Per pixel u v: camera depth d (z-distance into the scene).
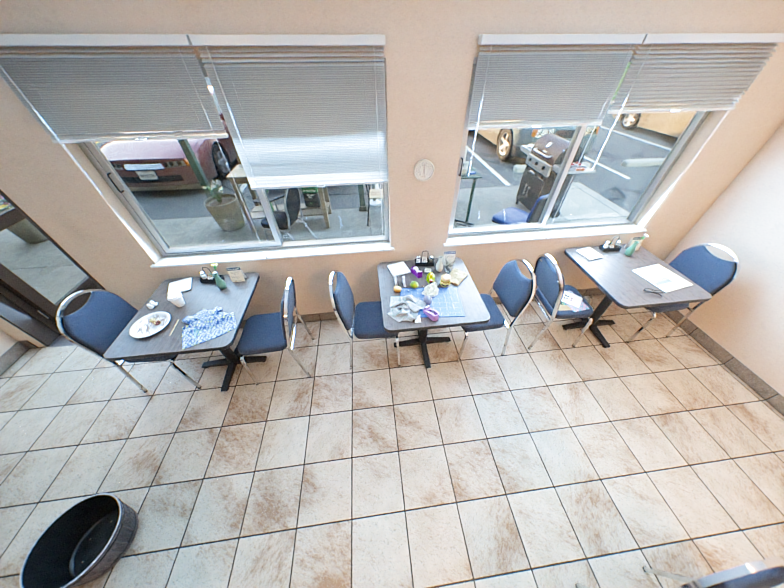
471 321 1.814
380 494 1.714
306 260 2.260
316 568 1.474
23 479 1.783
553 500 1.690
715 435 1.968
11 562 1.498
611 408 2.114
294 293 2.174
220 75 1.376
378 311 2.258
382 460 1.854
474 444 1.927
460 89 1.569
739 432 1.983
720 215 2.339
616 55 1.519
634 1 1.402
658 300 1.955
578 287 2.951
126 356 1.618
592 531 1.583
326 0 1.265
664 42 1.488
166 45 1.260
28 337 2.464
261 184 1.767
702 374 2.329
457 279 2.101
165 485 1.754
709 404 2.136
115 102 1.391
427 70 1.490
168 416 2.080
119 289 2.228
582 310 2.263
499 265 2.576
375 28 1.350
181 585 1.430
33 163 1.561
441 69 1.495
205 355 2.487
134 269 2.117
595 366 2.389
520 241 2.405
